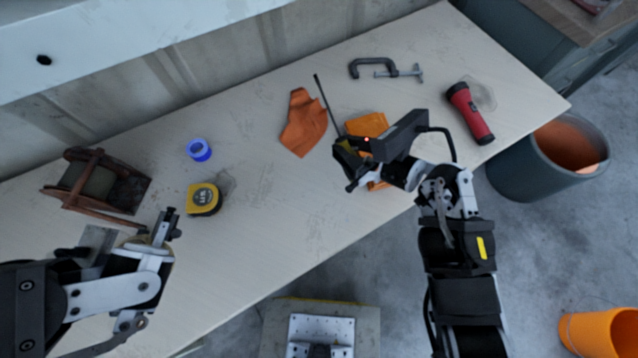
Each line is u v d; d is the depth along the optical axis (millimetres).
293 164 671
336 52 833
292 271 567
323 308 810
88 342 508
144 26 298
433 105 755
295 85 776
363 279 1293
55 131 668
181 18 312
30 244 579
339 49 839
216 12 327
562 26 753
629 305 1268
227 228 601
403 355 1168
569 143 1357
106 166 556
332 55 828
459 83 712
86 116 667
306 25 799
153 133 700
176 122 715
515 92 780
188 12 310
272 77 786
